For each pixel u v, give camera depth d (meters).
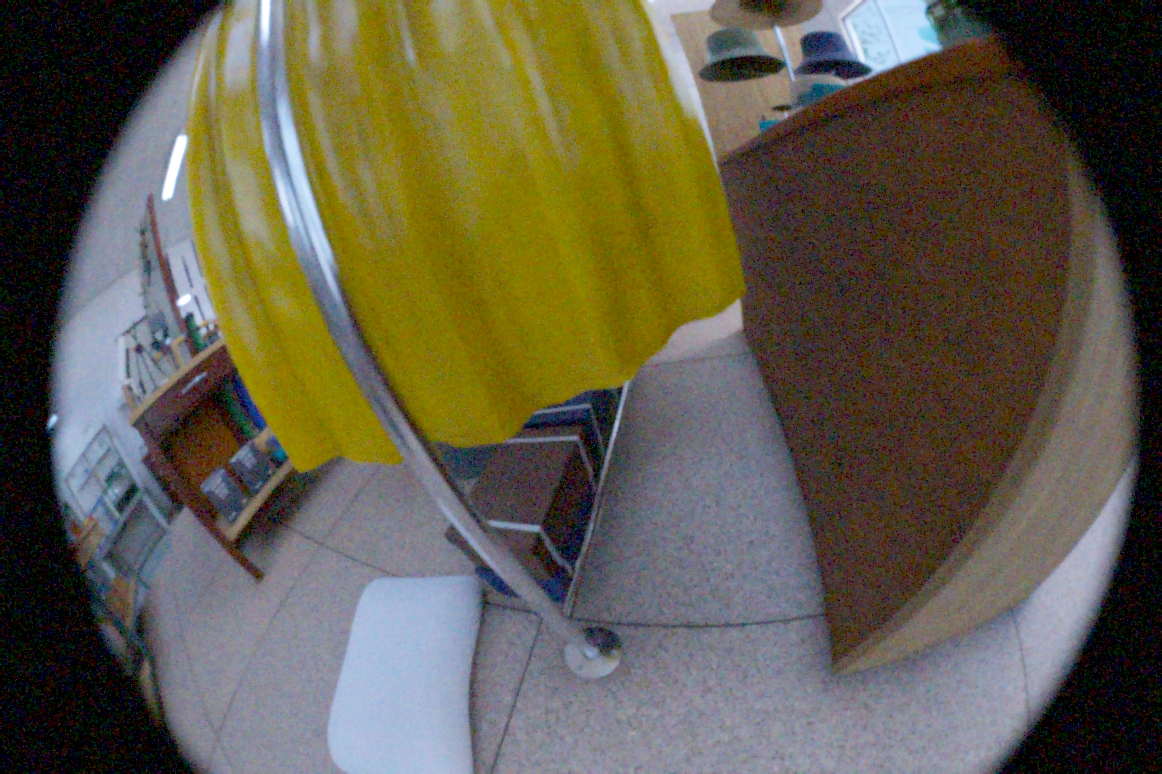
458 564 0.755
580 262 0.267
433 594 0.569
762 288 0.853
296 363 0.261
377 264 0.240
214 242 0.170
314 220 0.141
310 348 0.253
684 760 0.298
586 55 0.202
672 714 0.374
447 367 0.298
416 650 0.450
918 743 0.135
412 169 0.214
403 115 0.190
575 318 0.306
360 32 0.116
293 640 0.554
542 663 0.504
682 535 0.679
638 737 0.351
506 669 0.501
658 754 0.317
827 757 0.212
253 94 0.101
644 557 0.661
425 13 0.133
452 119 0.206
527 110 0.195
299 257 0.144
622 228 0.285
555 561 0.562
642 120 0.244
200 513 0.589
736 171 0.779
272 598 0.695
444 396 0.318
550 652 0.522
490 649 0.544
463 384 0.307
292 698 0.384
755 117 0.868
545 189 0.237
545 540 0.532
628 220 0.285
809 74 0.533
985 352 0.117
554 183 0.232
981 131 0.051
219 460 0.985
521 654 0.527
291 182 0.119
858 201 0.246
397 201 0.213
